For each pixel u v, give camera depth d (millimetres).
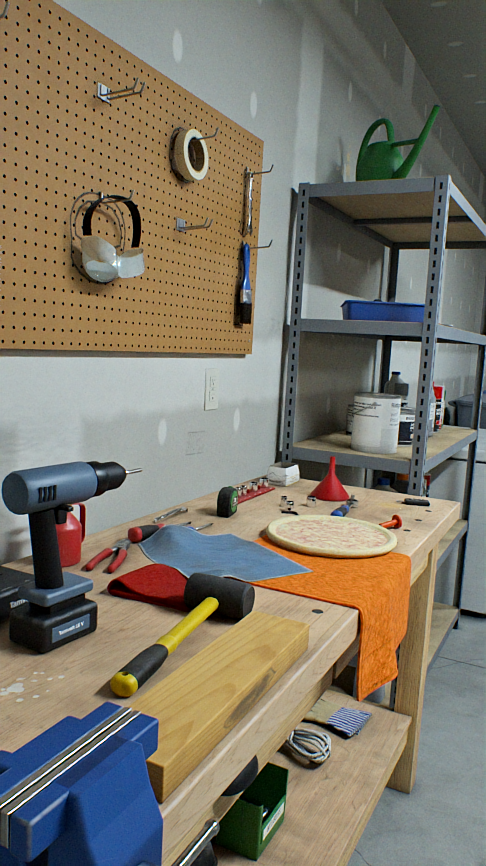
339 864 1467
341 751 1810
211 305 1831
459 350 5402
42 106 1222
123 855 464
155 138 1530
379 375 3439
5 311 1198
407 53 3270
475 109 4052
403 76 3251
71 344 1358
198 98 1666
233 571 1260
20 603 1016
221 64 1787
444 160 4215
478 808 1985
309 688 940
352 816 1560
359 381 3152
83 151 1328
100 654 916
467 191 4988
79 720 533
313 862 1413
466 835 1870
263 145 1998
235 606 1031
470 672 2837
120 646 943
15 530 1309
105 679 850
